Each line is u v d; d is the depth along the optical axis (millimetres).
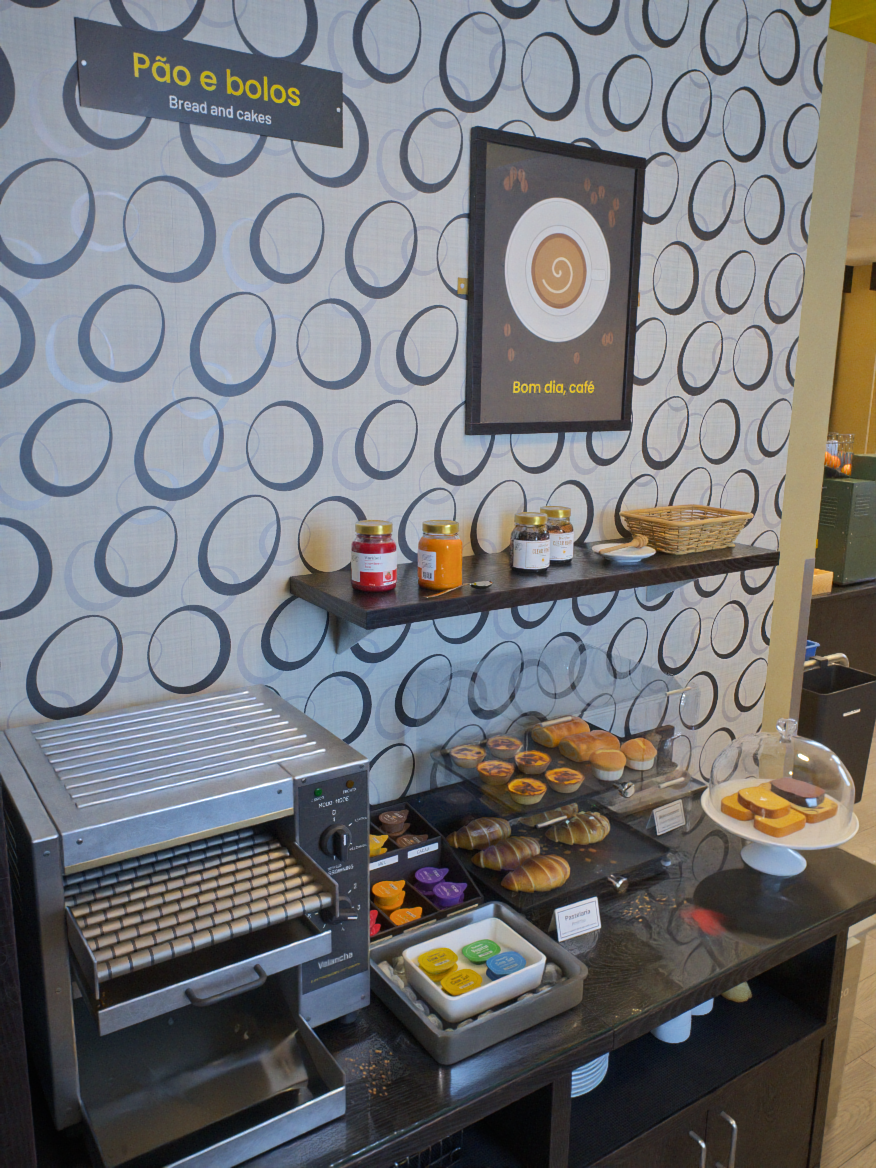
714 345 2051
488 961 1389
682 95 1864
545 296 1756
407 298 1609
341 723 1700
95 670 1433
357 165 1512
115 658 1447
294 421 1537
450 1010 1294
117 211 1326
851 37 2107
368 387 1600
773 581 2328
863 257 8403
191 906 1094
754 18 1932
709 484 2128
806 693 2652
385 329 1597
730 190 1988
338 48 1458
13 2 1209
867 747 2800
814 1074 1889
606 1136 1582
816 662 2866
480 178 1621
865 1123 2323
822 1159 2214
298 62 1428
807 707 2655
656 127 1843
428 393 1669
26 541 1343
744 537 2233
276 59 1406
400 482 1672
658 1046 1795
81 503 1375
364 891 1279
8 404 1296
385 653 1724
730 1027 1851
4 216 1250
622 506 1989
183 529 1467
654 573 1691
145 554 1442
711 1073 1728
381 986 1364
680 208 1919
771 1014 1891
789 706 2469
